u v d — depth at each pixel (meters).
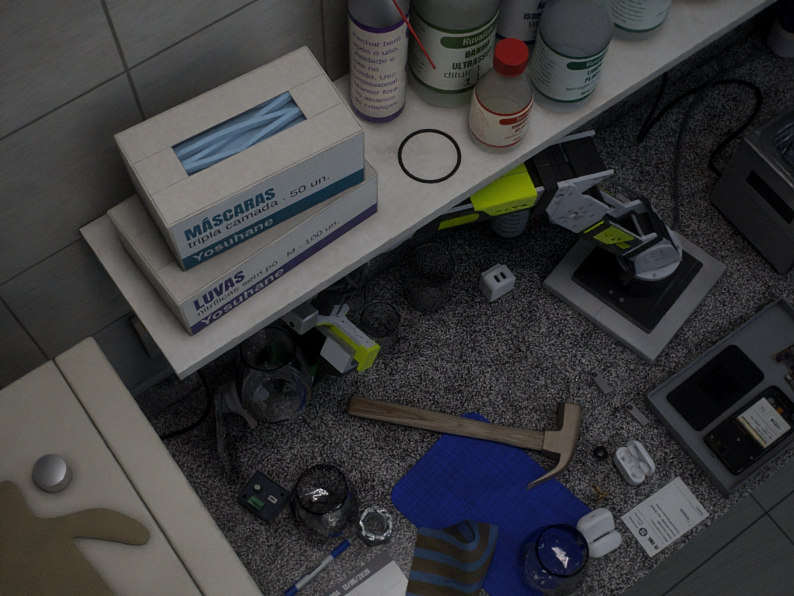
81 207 1.040
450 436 1.517
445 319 1.593
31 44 0.830
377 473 1.496
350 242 1.060
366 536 1.430
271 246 0.977
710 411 1.532
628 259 1.520
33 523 0.997
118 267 1.046
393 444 1.513
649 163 1.708
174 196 0.896
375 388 1.547
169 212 0.890
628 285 1.551
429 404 1.538
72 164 0.978
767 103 1.758
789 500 2.401
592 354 1.573
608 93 1.136
